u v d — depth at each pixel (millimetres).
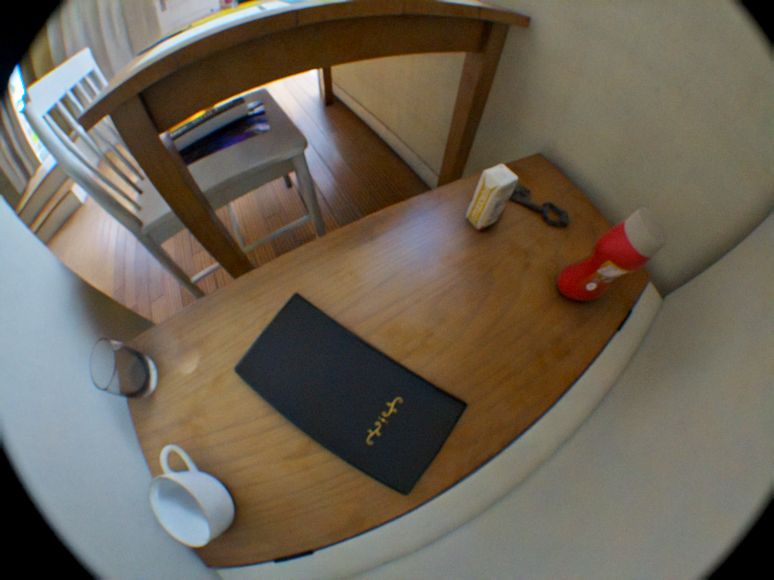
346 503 227
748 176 143
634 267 247
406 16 300
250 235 917
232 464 230
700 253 294
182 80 211
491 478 250
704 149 213
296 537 194
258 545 177
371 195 1038
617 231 250
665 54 180
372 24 292
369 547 199
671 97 223
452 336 332
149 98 194
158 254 453
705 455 67
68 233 845
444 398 286
